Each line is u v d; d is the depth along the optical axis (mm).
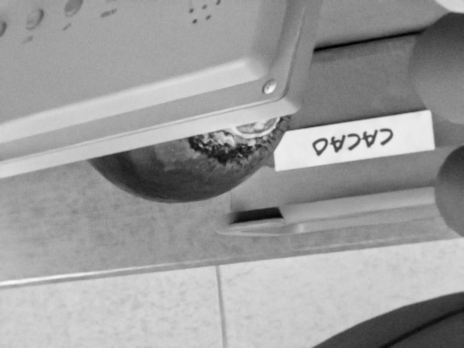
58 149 249
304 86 217
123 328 775
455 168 251
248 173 397
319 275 738
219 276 760
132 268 761
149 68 233
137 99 235
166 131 232
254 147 383
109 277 771
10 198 791
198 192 395
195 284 762
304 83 217
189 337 761
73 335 785
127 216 764
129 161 385
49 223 781
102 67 244
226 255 742
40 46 264
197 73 223
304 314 739
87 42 253
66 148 248
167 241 755
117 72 240
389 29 551
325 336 734
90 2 260
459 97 225
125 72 238
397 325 101
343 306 732
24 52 268
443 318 100
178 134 232
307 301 739
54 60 258
